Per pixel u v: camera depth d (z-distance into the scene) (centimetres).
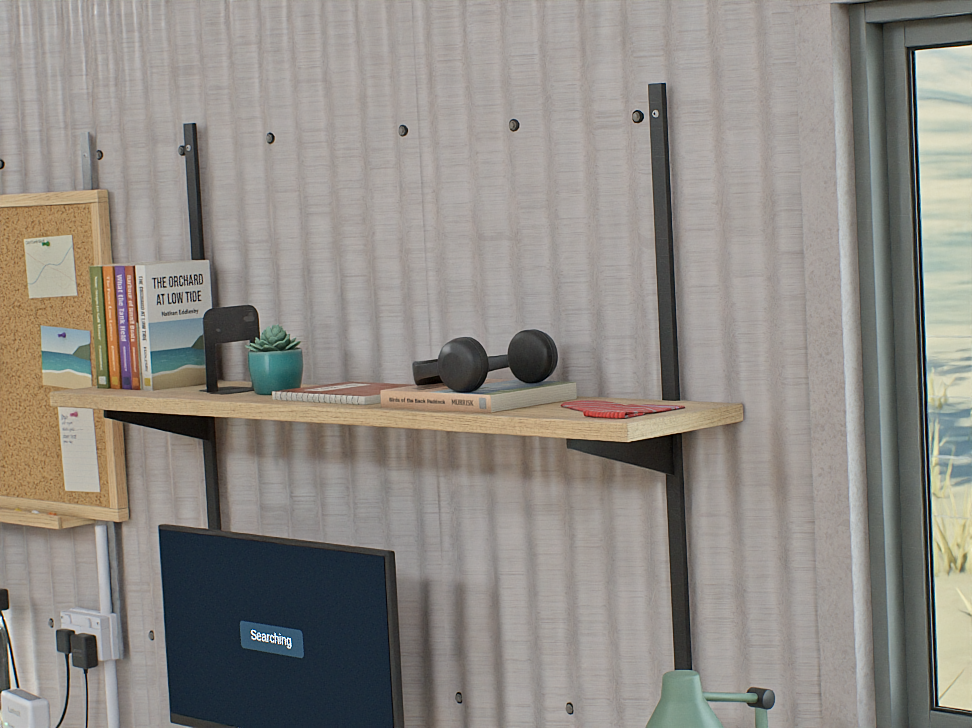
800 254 288.8
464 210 331.2
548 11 313.9
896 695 288.7
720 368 300.3
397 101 337.4
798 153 287.7
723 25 292.5
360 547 327.6
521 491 328.6
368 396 318.8
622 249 310.2
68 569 411.7
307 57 351.2
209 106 368.4
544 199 320.0
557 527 324.0
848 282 284.1
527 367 311.6
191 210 372.1
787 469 291.9
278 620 341.0
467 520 335.3
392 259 342.7
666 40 301.4
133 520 394.9
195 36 371.8
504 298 326.9
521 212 321.2
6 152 411.5
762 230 293.3
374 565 324.4
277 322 363.1
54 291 399.8
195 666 356.6
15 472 414.2
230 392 347.3
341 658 331.5
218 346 375.0
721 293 298.9
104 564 398.1
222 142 368.3
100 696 408.1
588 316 316.1
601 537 318.3
